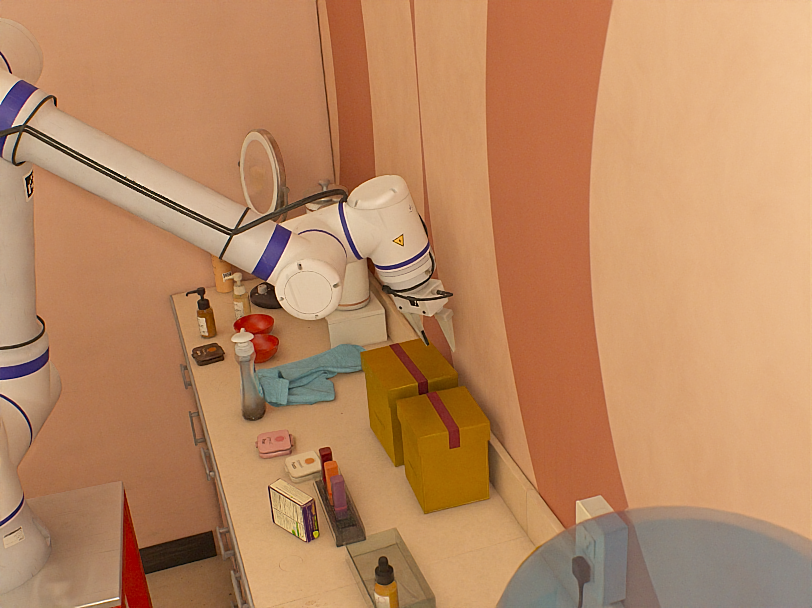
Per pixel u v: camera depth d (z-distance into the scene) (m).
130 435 2.530
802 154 0.756
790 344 0.817
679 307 0.976
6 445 1.586
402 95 1.740
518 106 1.259
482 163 1.424
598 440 1.226
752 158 0.816
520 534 1.511
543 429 1.401
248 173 2.261
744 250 0.853
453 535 1.520
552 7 1.112
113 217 2.288
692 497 1.027
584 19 1.046
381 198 1.525
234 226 1.423
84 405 2.456
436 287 1.632
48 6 2.065
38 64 1.535
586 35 1.049
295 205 1.413
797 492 0.849
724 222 0.873
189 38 2.179
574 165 1.138
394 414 1.647
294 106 2.316
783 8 0.744
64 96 2.146
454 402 1.585
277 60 2.260
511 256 1.387
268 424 1.844
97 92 2.164
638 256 1.035
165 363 2.479
